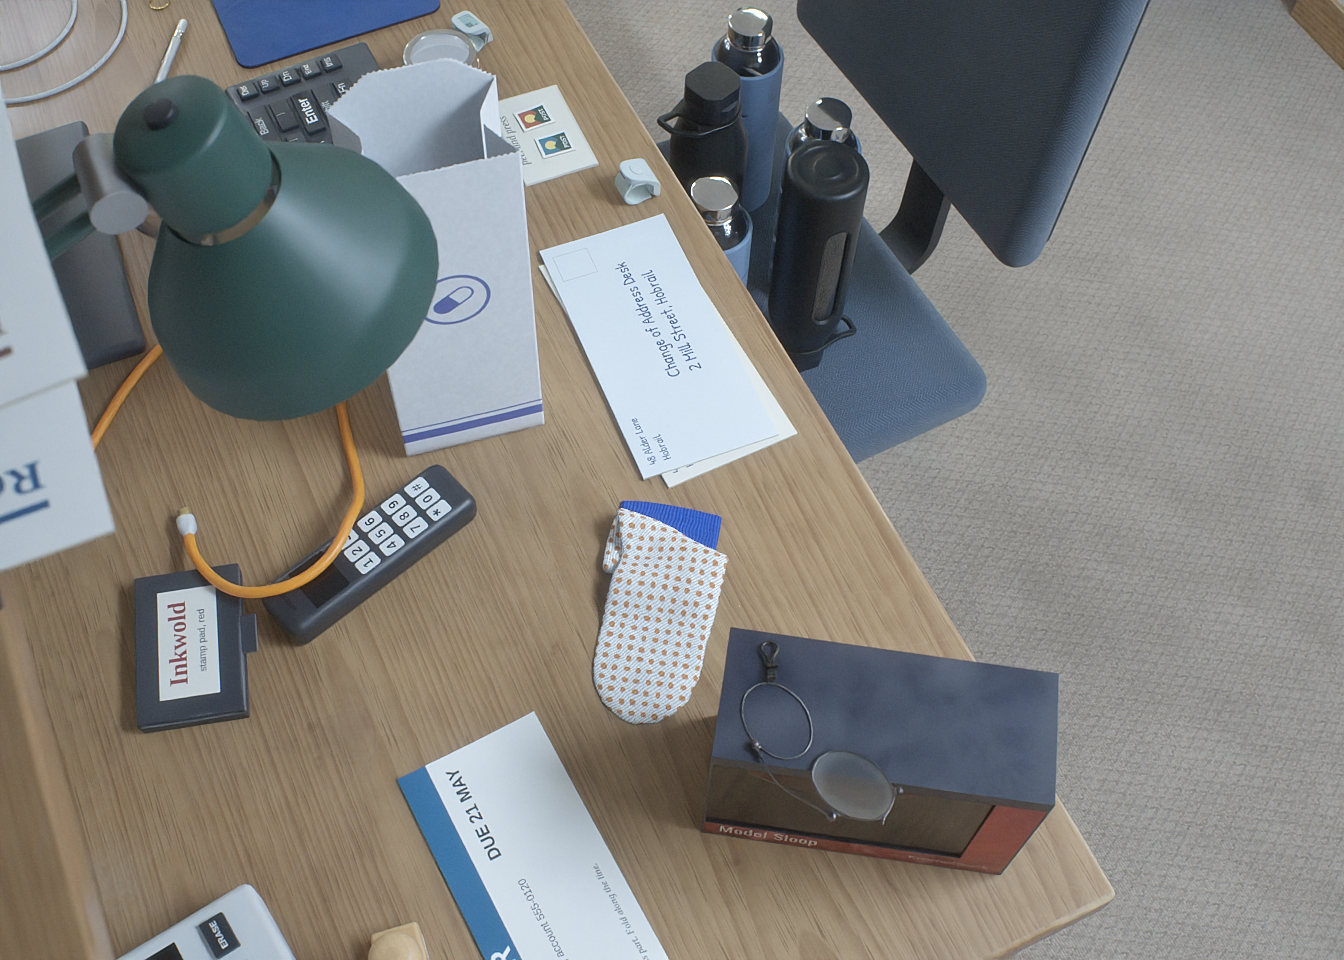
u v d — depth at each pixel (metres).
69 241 0.551
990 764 0.805
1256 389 2.004
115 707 0.962
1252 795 1.700
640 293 1.137
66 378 0.348
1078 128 1.220
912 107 1.408
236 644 0.970
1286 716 1.752
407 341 0.623
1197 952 1.605
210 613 0.981
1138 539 1.880
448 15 1.307
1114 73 1.177
